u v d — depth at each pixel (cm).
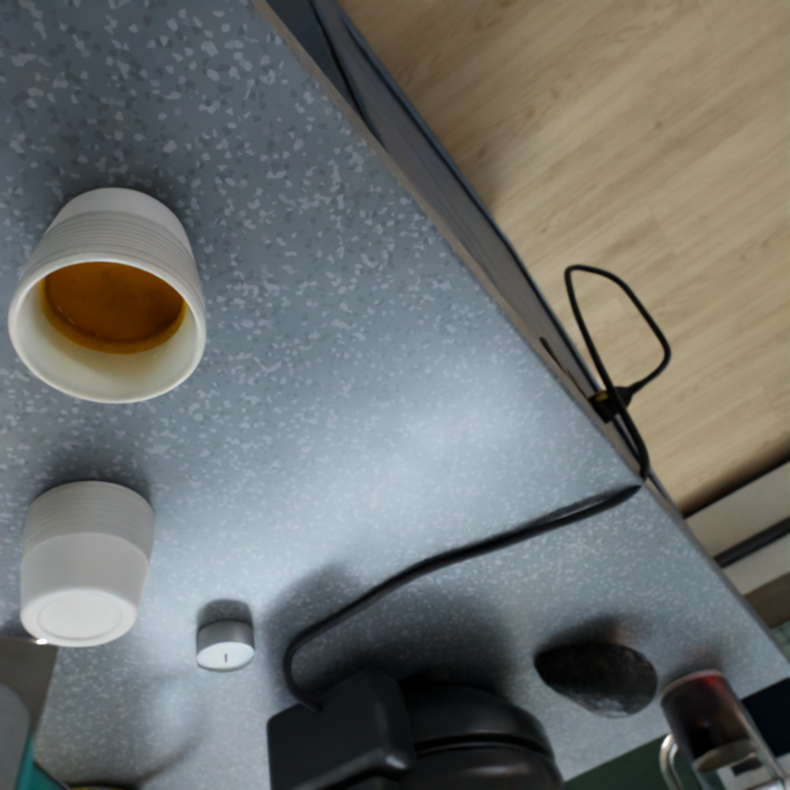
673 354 173.9
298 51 28.0
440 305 35.4
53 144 27.0
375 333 35.7
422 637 55.6
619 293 158.2
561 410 42.0
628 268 154.1
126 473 38.5
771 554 192.7
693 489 212.3
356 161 29.8
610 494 48.3
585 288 155.4
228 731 59.3
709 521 208.0
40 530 36.4
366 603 50.1
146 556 38.2
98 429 36.2
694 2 120.4
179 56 25.9
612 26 120.3
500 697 65.1
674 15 121.2
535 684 64.8
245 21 25.6
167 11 24.9
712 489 214.2
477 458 43.3
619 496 48.1
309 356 35.9
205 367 35.0
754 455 207.2
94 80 25.9
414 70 118.7
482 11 114.8
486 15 115.3
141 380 28.1
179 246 26.9
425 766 51.3
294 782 50.8
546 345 69.1
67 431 35.9
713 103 133.1
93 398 27.3
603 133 132.6
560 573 53.5
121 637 48.0
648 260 153.8
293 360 35.8
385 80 100.0
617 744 78.3
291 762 51.8
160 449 37.9
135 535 37.7
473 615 55.0
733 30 124.8
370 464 41.8
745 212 150.6
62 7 24.3
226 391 36.3
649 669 60.0
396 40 115.1
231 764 63.3
